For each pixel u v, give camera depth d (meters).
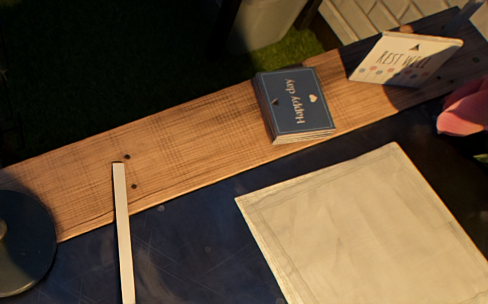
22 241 0.410
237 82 1.591
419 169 0.452
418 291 0.413
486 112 0.395
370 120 0.468
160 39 1.644
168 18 1.659
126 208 0.429
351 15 1.489
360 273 0.417
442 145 0.460
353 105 0.473
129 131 0.463
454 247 0.425
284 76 0.465
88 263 0.421
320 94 0.459
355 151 0.457
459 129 0.416
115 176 0.442
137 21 1.667
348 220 0.433
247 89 0.478
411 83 0.475
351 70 0.486
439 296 0.412
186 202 0.440
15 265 0.404
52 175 0.447
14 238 0.411
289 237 0.427
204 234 0.430
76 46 1.624
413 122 0.467
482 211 0.439
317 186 0.443
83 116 1.547
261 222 0.432
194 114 0.469
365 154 0.454
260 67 1.597
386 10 1.376
